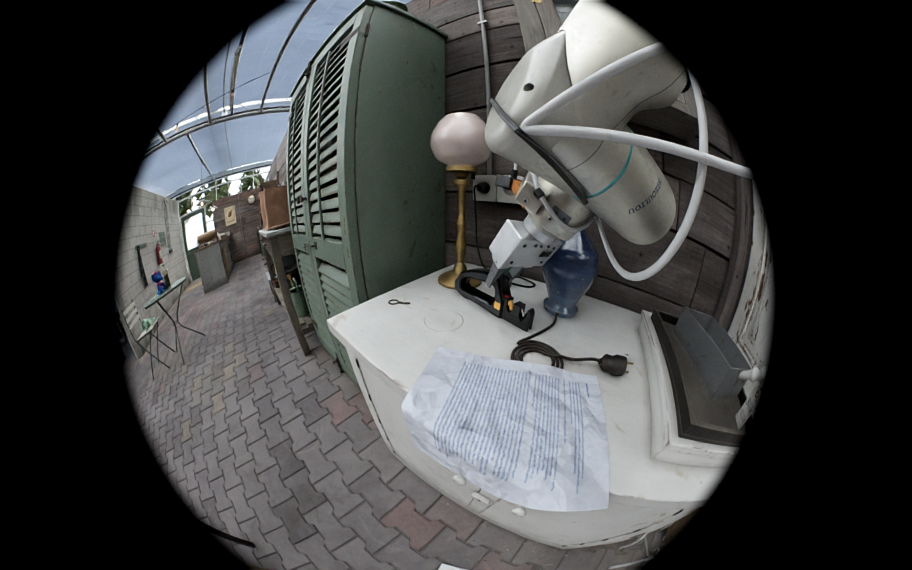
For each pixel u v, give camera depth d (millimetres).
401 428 443
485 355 334
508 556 295
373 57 291
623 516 104
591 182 115
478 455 183
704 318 188
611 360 254
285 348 1310
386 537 380
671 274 330
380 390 414
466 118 366
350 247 503
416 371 302
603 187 114
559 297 415
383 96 389
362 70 298
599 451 154
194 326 1311
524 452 178
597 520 142
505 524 376
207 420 516
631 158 87
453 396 259
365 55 271
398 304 489
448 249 817
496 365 308
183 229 2382
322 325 1031
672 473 69
